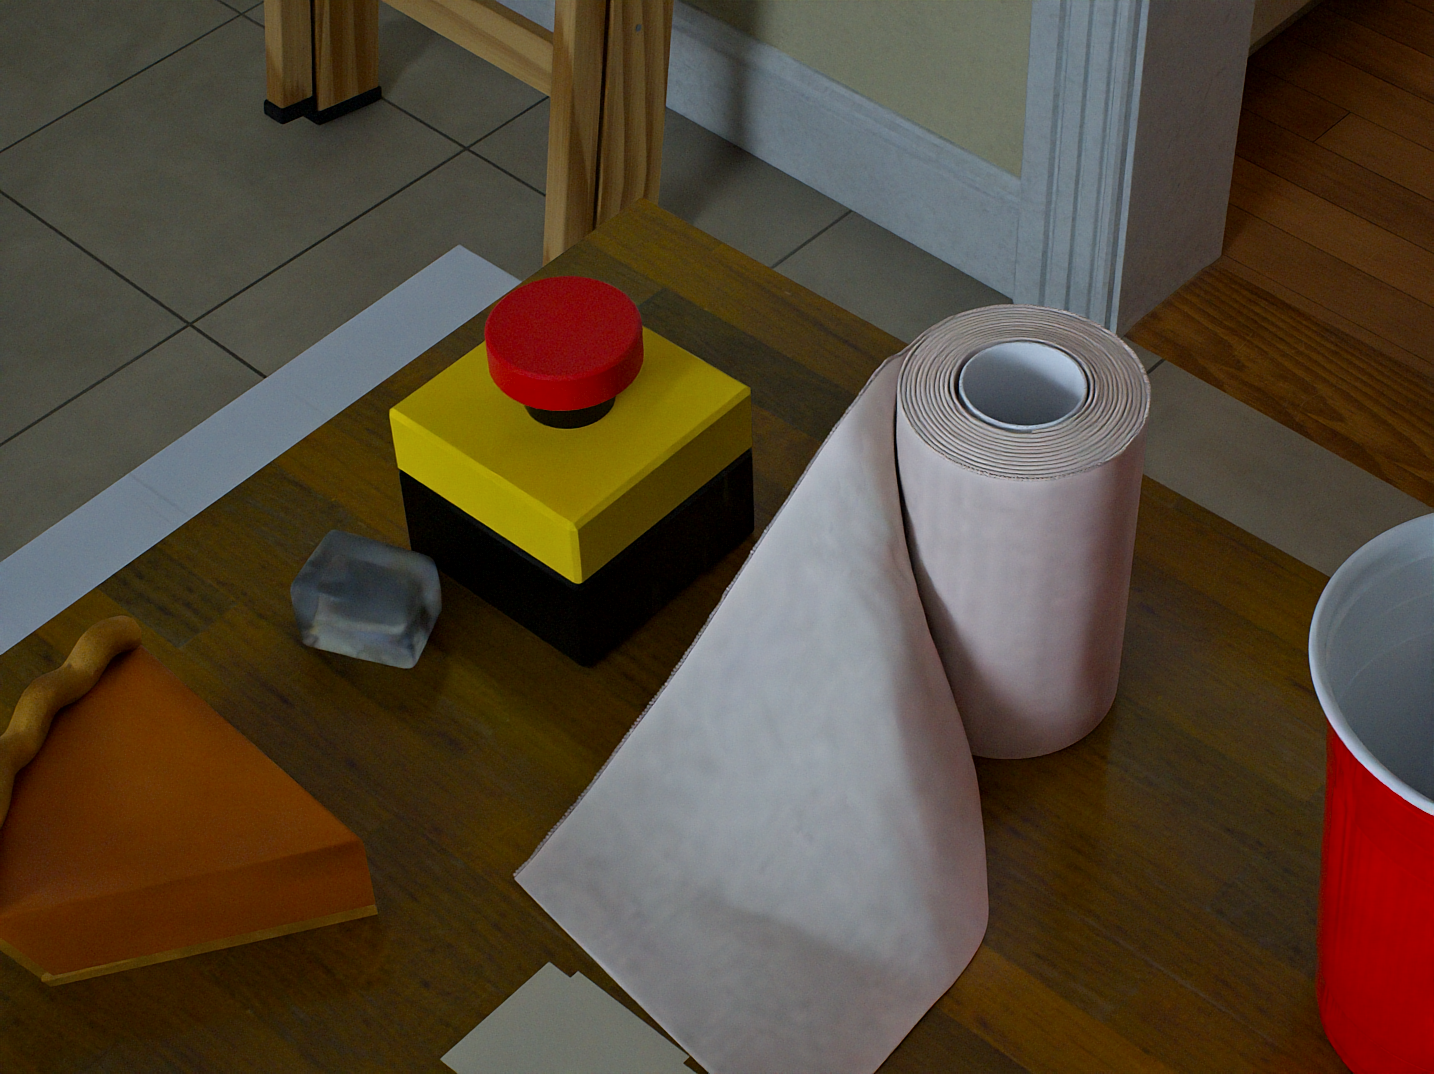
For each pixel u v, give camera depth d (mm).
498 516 688
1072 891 650
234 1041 627
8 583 737
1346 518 1977
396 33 2437
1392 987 571
